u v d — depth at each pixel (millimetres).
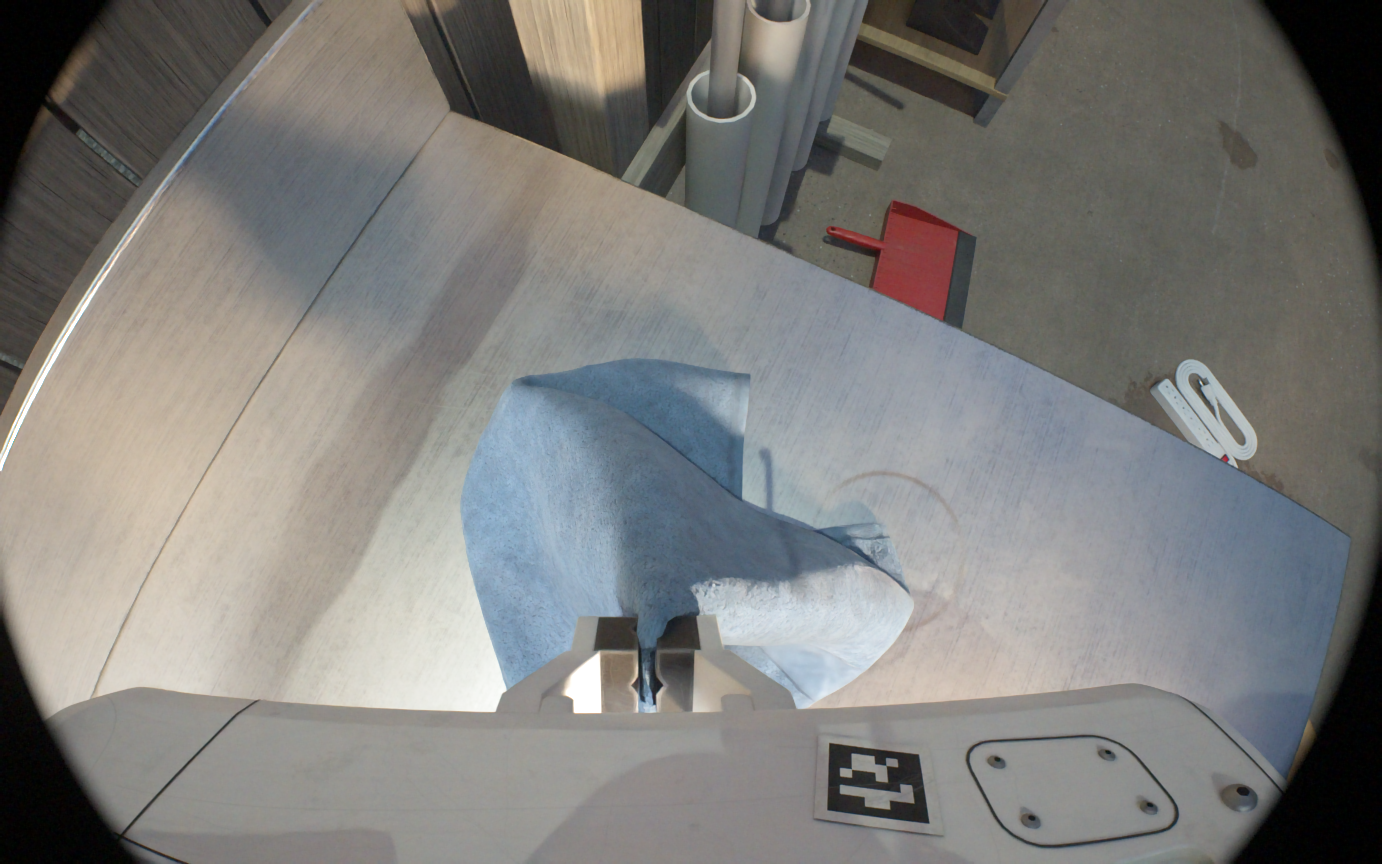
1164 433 322
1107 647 293
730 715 98
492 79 671
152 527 289
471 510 292
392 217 353
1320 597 297
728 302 340
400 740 88
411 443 318
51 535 229
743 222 950
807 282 343
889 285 1326
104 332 224
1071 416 324
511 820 75
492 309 338
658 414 292
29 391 200
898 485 314
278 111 258
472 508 292
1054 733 91
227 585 298
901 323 337
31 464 209
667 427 292
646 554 162
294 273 314
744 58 660
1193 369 1283
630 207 355
